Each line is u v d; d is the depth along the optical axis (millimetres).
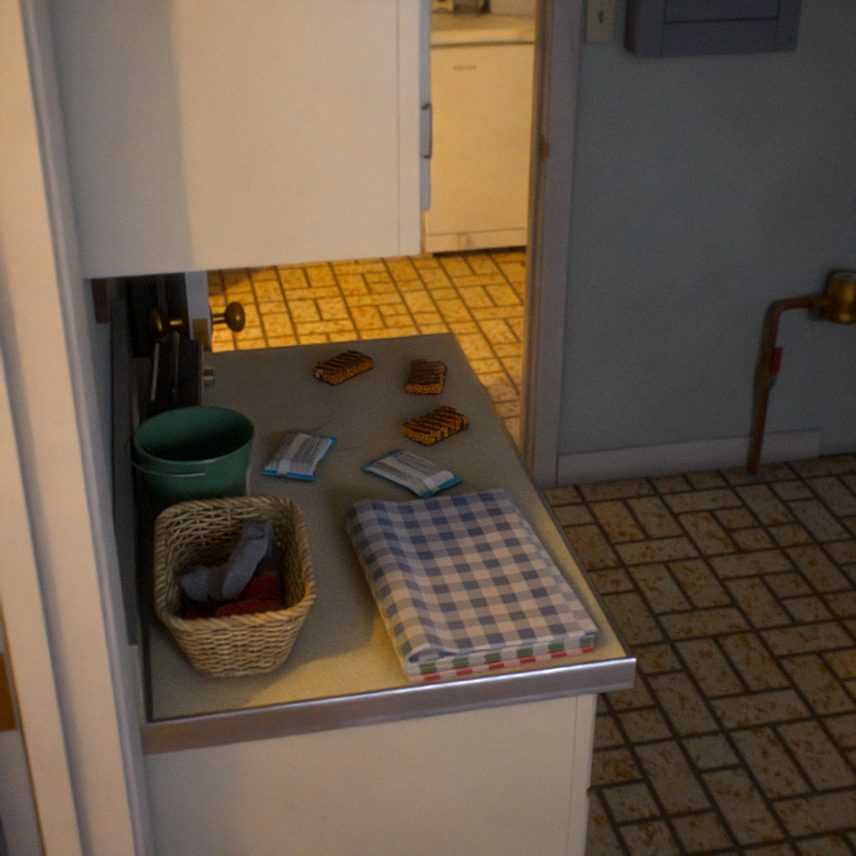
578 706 1486
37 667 1203
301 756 1436
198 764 1411
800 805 2551
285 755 1430
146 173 1114
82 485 1142
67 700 1240
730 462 3683
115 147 1098
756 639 3008
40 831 1303
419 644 1421
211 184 1129
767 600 3140
